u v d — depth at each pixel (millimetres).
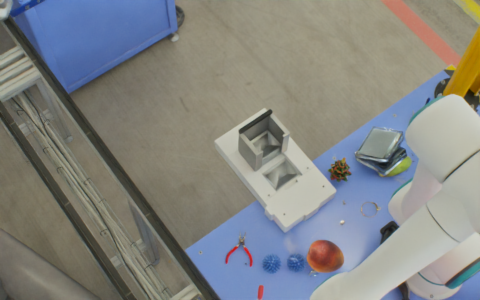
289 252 2541
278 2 4074
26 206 3483
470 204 1565
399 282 1720
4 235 2657
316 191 2586
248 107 3755
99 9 3330
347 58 3904
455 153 1583
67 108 2709
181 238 3418
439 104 1627
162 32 3805
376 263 1721
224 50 3918
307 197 2575
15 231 3424
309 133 3688
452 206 1599
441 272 2217
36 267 2604
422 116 1630
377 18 4031
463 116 1609
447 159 1593
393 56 3914
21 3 2951
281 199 2570
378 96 3795
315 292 1801
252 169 2623
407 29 3999
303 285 2487
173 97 3777
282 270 2511
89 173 3569
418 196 2049
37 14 3084
